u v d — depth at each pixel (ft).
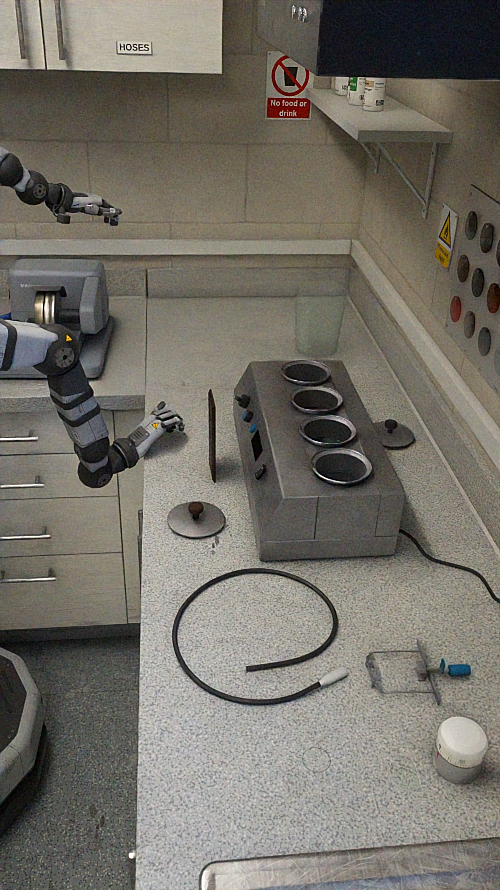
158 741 3.294
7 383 6.044
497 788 3.153
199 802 3.059
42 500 6.503
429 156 5.589
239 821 2.996
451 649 3.798
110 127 6.885
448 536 4.565
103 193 7.183
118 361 6.443
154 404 5.829
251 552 4.383
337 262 7.777
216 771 3.179
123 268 7.551
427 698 3.535
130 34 5.591
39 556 6.820
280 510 4.108
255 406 5.012
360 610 4.011
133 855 3.133
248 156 7.140
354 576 4.236
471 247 4.820
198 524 4.525
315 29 2.839
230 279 7.692
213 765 3.203
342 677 3.602
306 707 3.470
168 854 2.875
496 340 4.495
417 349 5.717
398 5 2.759
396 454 5.329
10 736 5.775
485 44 2.857
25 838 5.933
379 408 5.887
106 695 7.119
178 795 3.082
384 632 3.882
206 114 6.910
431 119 5.527
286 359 6.579
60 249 7.337
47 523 6.636
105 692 7.148
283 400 4.987
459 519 4.712
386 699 3.523
